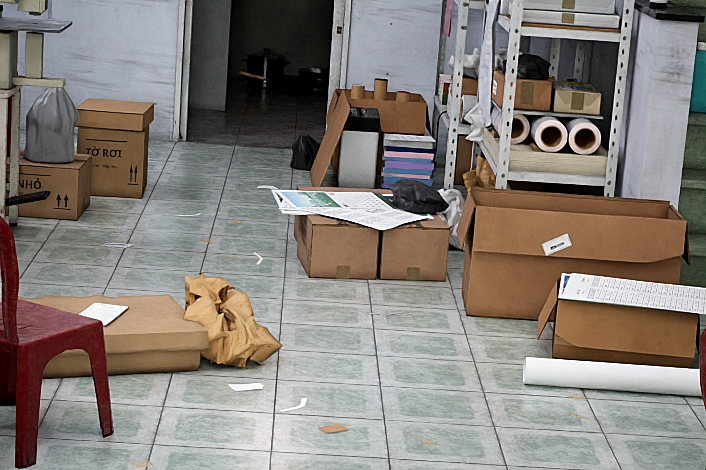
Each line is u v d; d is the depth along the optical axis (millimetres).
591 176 6474
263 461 4239
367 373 5016
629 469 4368
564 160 6482
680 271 6111
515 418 4705
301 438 4424
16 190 6512
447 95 7928
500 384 5002
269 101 10220
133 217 6849
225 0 9588
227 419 4529
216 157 8282
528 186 6698
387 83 8204
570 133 6467
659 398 4977
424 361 5176
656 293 5373
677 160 6092
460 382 4994
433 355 5246
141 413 4528
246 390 4781
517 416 4724
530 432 4598
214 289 5151
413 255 6126
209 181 7685
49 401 4571
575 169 6489
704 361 3459
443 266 6154
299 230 6352
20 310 4337
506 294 5704
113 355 4811
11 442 4246
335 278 6095
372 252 6095
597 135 6470
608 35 6330
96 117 7127
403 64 8584
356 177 7712
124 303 5094
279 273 6118
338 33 8559
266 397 4732
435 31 8551
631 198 5938
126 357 4826
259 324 5449
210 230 6717
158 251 6315
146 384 4771
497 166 6454
